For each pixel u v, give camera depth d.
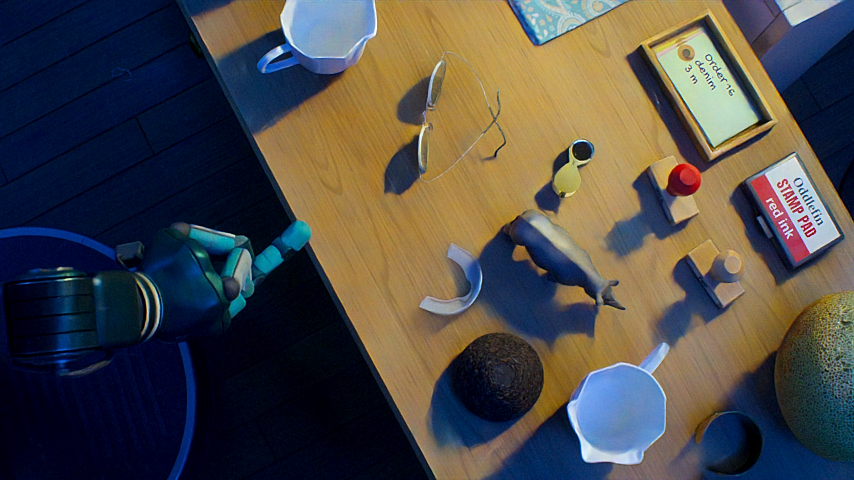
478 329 1.056
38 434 1.634
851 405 0.930
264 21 1.106
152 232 1.951
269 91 1.092
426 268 1.065
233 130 1.991
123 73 2.003
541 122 1.097
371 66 1.101
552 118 1.098
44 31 2.013
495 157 1.088
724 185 1.092
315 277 1.947
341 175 1.079
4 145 1.970
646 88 1.108
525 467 1.034
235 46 1.100
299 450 1.890
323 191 1.076
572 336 1.058
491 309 1.060
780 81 1.500
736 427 1.048
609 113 1.101
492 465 1.033
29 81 1.994
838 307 0.966
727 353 1.061
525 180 1.085
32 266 1.682
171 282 0.897
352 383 1.915
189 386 1.658
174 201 1.963
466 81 1.102
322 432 1.897
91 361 1.659
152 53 2.012
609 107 1.103
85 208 1.954
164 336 0.918
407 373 1.046
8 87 1.991
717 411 1.050
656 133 1.099
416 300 1.059
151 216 1.956
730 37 1.122
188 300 0.896
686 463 1.039
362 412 1.906
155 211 1.958
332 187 1.077
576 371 1.052
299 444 1.892
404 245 1.069
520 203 1.081
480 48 1.109
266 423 1.897
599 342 1.058
